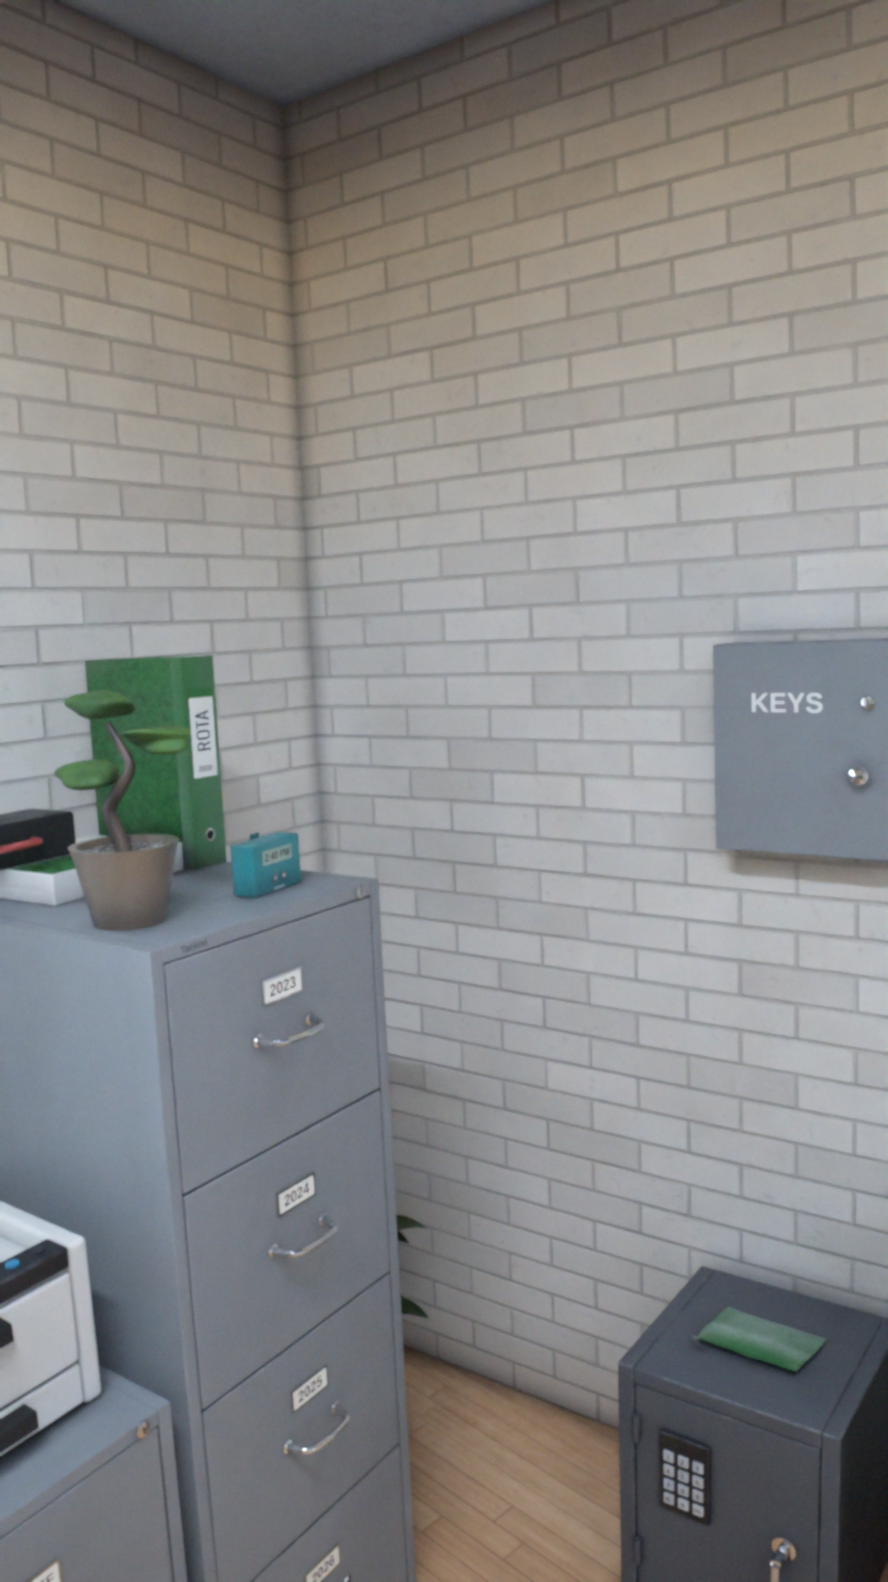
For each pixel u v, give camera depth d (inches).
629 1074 91.72
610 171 82.87
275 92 96.41
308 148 98.19
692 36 78.11
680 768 85.87
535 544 90.49
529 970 95.97
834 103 73.44
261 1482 66.16
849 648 74.08
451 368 92.82
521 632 92.25
